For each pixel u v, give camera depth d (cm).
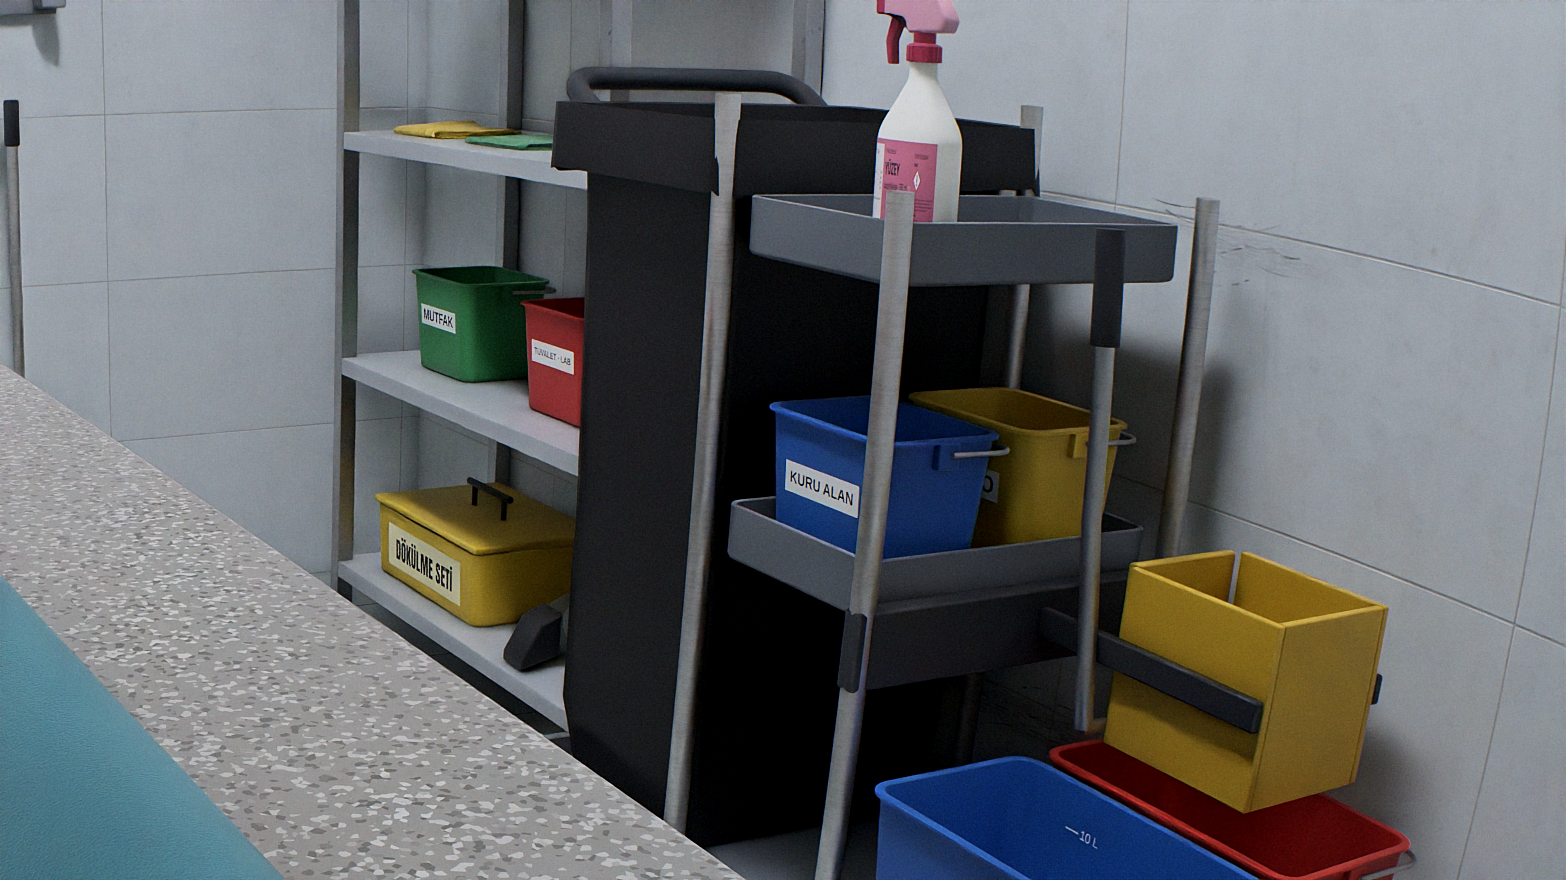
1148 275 167.1
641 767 211.5
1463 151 138.5
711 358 183.2
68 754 37.3
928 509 170.8
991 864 151.3
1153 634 159.5
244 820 40.4
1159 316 181.2
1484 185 136.9
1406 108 144.2
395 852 38.7
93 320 333.8
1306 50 154.8
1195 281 167.1
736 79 216.5
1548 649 137.3
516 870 37.7
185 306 338.2
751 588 197.4
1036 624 172.8
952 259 158.9
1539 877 139.8
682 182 182.6
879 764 212.7
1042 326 199.0
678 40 259.7
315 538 361.7
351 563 321.4
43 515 64.7
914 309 192.4
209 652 50.8
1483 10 132.2
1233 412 173.0
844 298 189.0
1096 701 198.2
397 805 40.9
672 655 202.1
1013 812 173.5
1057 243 162.2
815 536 179.5
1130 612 162.2
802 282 186.7
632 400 203.9
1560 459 133.5
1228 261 170.4
